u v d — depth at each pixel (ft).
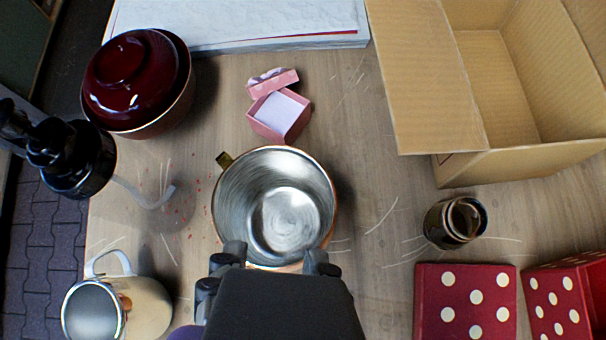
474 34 1.218
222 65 1.237
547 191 1.025
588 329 0.643
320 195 1.008
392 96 0.722
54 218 4.103
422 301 0.877
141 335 0.771
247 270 0.261
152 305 0.832
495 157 0.751
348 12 1.228
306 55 1.230
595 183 1.022
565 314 0.729
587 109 0.817
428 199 1.042
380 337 0.925
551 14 0.894
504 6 1.082
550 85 0.971
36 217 4.116
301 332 0.191
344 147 1.110
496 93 1.133
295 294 0.234
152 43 0.947
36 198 4.205
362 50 1.226
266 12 1.247
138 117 0.935
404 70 0.748
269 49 1.234
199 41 1.221
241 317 0.197
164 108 0.969
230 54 1.247
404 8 0.816
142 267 1.020
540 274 0.838
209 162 1.118
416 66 0.756
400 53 0.764
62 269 3.879
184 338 0.260
